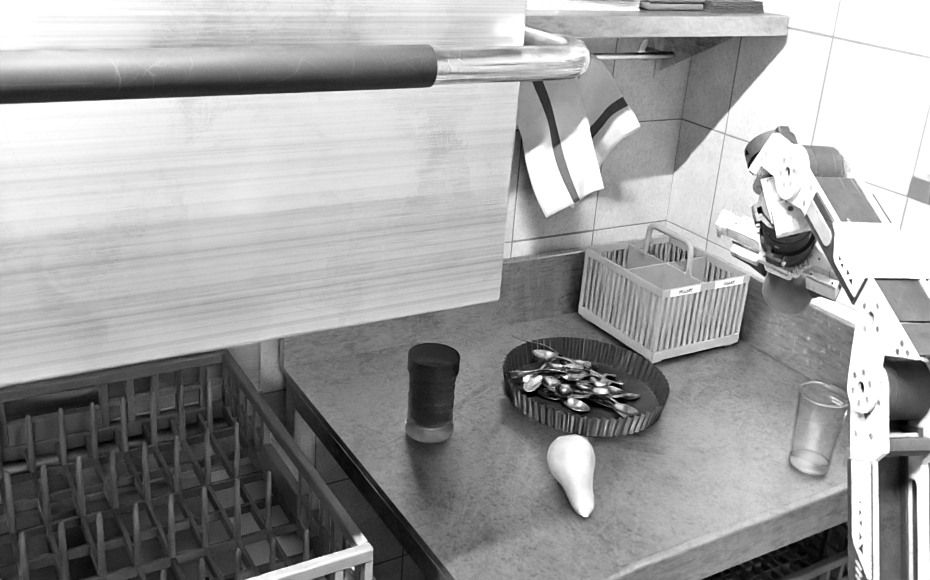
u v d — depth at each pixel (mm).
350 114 754
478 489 1323
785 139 1054
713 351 1789
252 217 740
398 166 792
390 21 745
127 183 682
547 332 1809
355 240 794
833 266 958
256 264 755
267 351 1620
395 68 677
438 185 818
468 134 817
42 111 637
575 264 1864
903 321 874
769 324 1780
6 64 552
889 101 1534
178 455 1217
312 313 796
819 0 1626
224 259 739
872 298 893
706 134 1885
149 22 654
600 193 1891
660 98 1890
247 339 772
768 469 1428
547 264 1826
